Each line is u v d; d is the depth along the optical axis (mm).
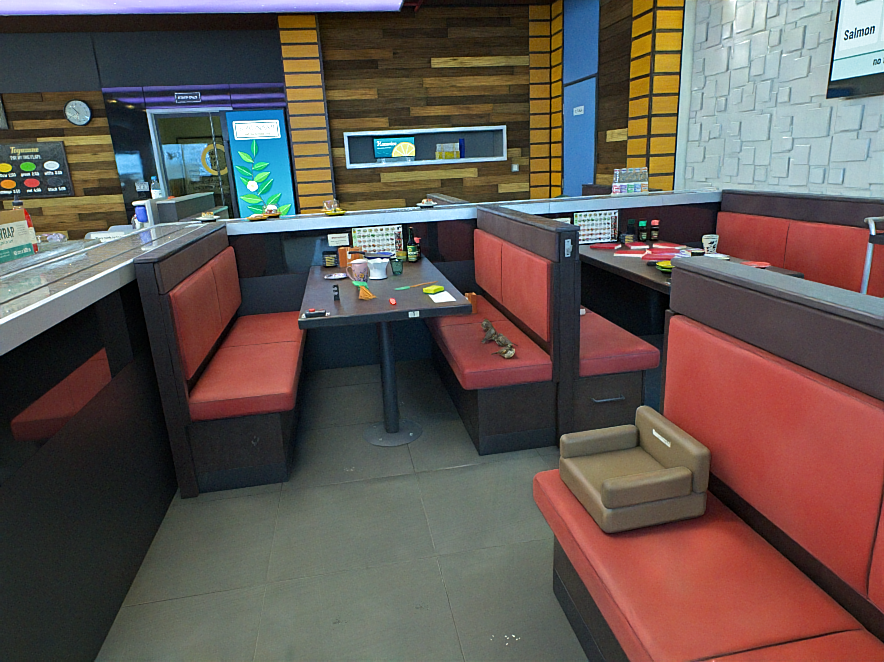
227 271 3403
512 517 2308
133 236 3267
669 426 1562
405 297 2842
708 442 1535
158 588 2014
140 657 1730
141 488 2215
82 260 2389
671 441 1530
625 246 4012
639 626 1179
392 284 3160
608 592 1287
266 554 2163
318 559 2120
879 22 2954
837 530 1141
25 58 6681
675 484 1437
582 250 3939
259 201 6656
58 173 7040
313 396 3625
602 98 5549
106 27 6558
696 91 4661
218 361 2930
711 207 4280
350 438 3045
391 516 2355
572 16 6018
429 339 4168
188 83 7052
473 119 6705
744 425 1384
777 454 1286
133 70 6913
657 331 4482
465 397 3015
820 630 1138
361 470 2720
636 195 4282
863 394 1098
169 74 6991
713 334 1497
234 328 3533
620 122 5239
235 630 1814
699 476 1448
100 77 6873
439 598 1902
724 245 4203
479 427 2756
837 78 3229
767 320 1327
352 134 6488
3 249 2154
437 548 2146
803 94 3607
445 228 3971
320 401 3542
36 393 1551
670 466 1547
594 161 5826
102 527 1860
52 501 1581
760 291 1341
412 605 1878
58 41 6694
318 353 4051
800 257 3514
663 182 4903
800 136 3660
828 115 3428
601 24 5413
